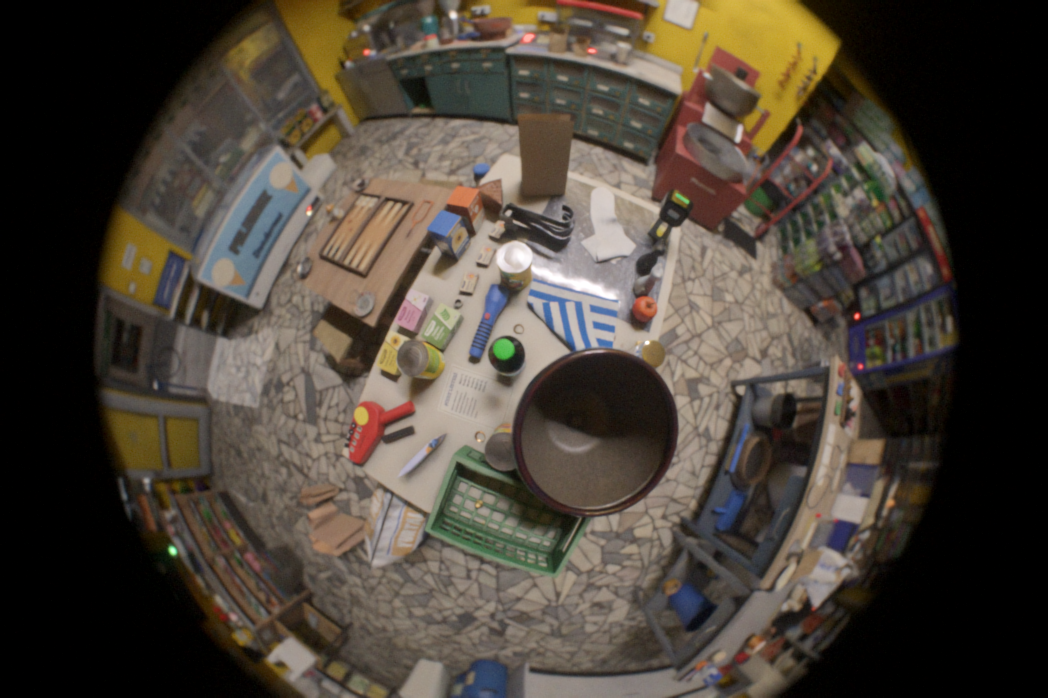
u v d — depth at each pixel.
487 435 0.534
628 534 1.109
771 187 1.306
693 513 1.110
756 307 1.380
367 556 1.062
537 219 0.553
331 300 0.891
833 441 0.412
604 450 0.474
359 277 0.908
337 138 1.840
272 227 1.212
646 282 0.548
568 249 0.623
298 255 1.538
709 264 1.448
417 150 1.725
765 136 0.964
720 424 1.225
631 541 1.097
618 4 0.547
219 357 1.362
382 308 0.883
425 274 0.616
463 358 0.570
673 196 0.495
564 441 0.508
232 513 0.884
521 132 0.461
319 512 0.991
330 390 1.303
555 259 0.617
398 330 0.587
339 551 0.799
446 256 0.626
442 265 0.620
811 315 1.364
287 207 1.268
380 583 1.010
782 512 0.485
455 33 0.972
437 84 1.381
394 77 1.302
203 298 1.025
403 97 1.568
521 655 0.855
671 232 0.637
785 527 0.424
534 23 0.930
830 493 0.357
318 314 1.413
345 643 0.664
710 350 1.323
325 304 1.427
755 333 1.339
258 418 1.247
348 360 1.111
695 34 0.525
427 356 0.470
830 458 0.398
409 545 0.658
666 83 0.871
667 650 0.413
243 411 1.253
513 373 0.436
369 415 0.503
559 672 0.758
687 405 1.260
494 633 0.929
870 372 0.845
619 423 0.479
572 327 0.573
